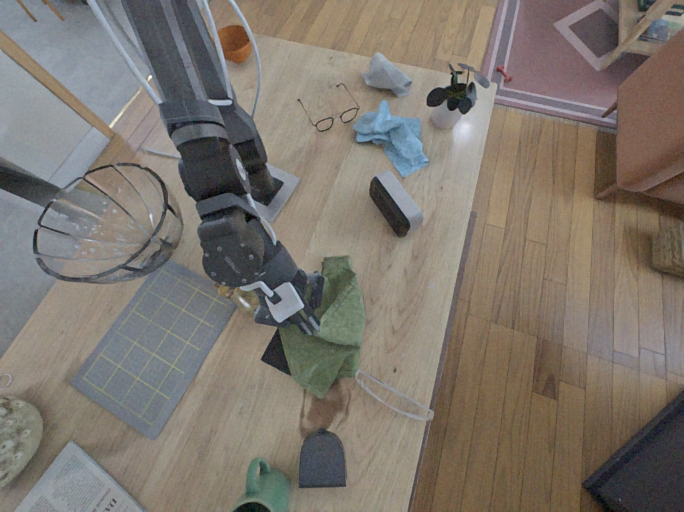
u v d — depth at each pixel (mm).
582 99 1625
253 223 299
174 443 442
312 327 419
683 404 1058
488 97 670
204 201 254
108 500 415
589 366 1140
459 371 1151
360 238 554
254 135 442
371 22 1945
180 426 450
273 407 455
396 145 600
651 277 1257
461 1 1989
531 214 1387
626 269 1273
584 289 1249
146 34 225
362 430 439
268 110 682
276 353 479
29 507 415
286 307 282
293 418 449
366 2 2025
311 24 1961
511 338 1188
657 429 1034
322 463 408
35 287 1349
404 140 592
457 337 1198
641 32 1482
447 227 555
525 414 1089
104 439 448
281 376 471
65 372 486
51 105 1354
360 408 450
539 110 1608
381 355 477
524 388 1121
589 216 1372
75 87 1826
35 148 1346
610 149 1504
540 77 1697
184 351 488
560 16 1885
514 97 1649
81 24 2058
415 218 486
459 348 1182
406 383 460
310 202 587
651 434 1029
